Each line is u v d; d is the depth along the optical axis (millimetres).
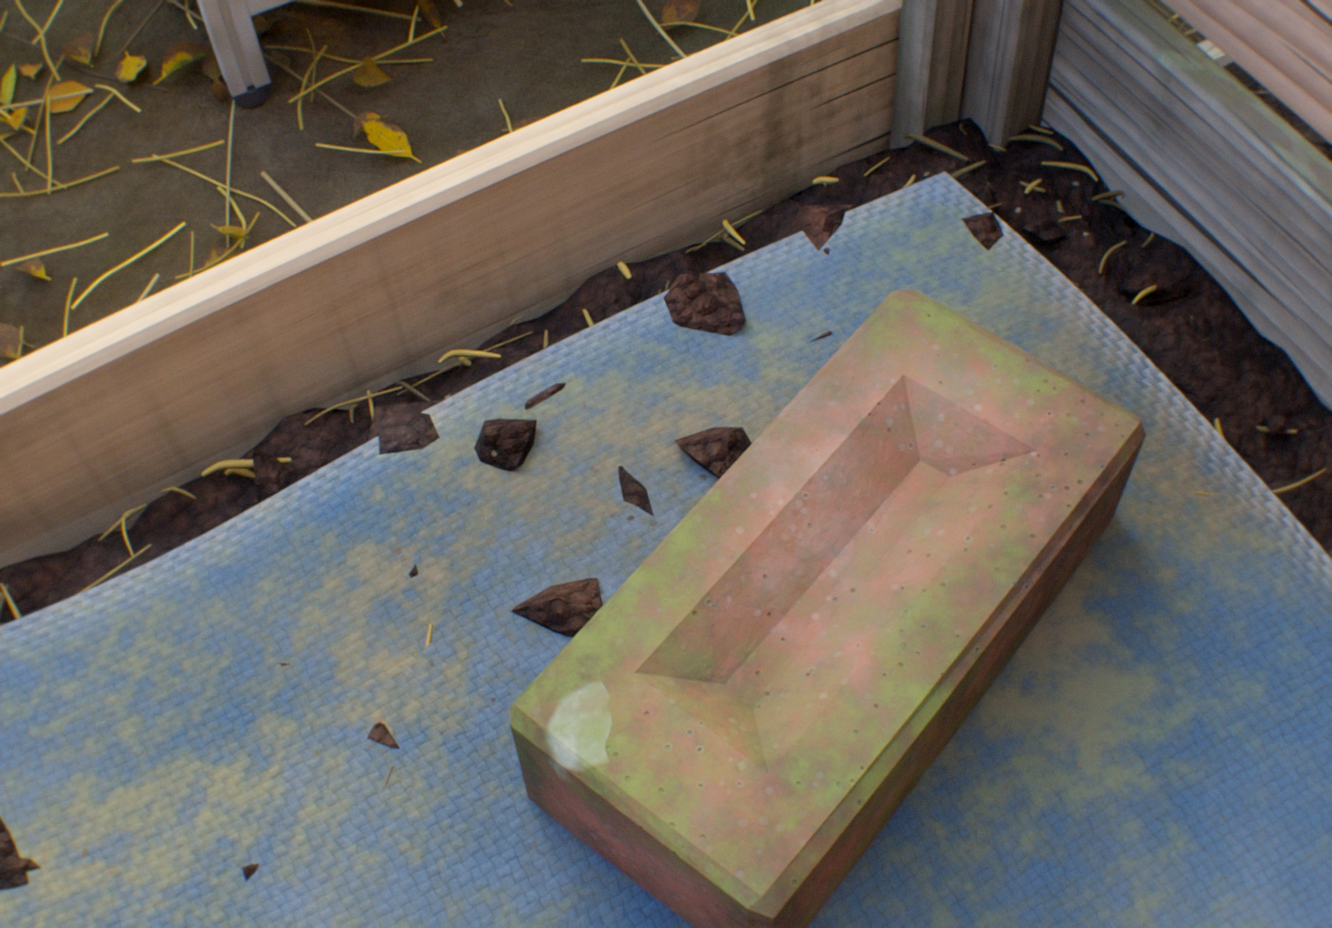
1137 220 659
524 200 633
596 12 1532
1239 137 572
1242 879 480
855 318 617
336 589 559
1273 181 567
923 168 677
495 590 556
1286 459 584
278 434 607
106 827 510
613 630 473
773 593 487
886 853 493
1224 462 570
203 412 624
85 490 619
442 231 621
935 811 500
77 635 553
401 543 569
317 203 1402
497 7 1545
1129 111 627
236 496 601
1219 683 519
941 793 504
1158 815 494
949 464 513
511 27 1526
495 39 1517
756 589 485
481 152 621
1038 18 638
